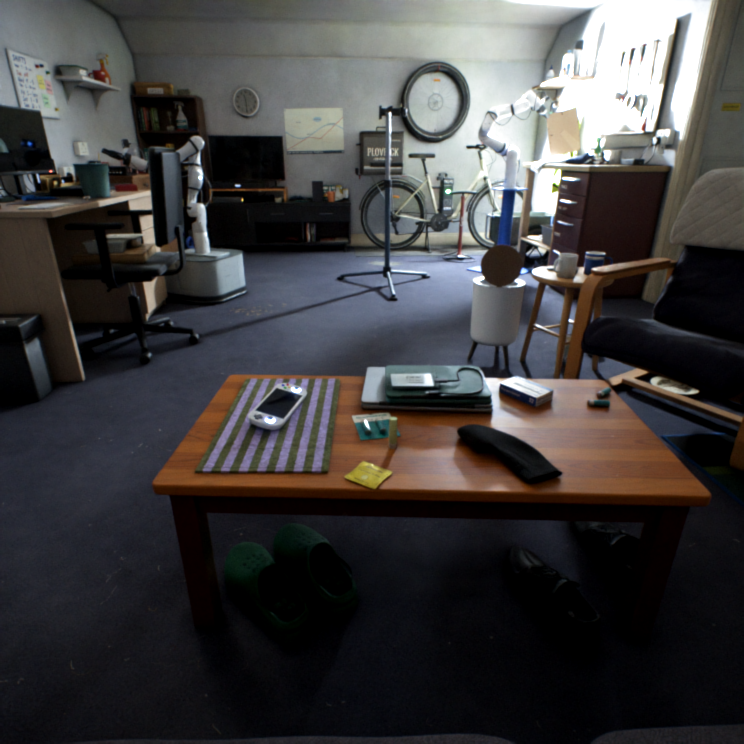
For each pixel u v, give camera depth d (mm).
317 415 1162
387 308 3369
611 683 983
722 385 1521
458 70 4912
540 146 5252
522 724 912
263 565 1116
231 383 1333
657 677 995
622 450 1034
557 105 4729
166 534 1366
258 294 3700
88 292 2990
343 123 5147
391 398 1180
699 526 1398
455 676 996
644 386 2137
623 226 3397
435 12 4272
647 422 1940
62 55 3510
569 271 2183
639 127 3526
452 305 3437
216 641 1066
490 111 3951
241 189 4946
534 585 1138
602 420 1150
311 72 4947
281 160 5043
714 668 1012
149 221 3128
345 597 1108
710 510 1461
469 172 5432
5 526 1395
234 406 1202
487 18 4459
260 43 4722
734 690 971
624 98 3657
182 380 2294
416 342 2761
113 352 2616
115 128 4348
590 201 3314
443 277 4218
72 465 1668
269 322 3085
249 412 1175
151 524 1403
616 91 3714
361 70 4975
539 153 5282
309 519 1422
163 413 2002
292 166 5267
